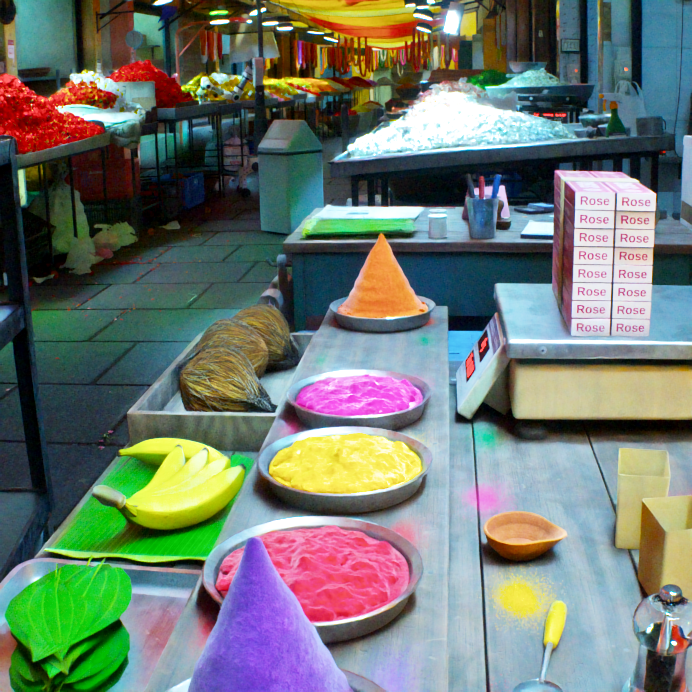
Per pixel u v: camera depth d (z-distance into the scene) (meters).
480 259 2.077
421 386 0.975
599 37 5.675
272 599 0.410
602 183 1.096
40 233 6.042
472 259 2.079
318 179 7.165
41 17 9.893
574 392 1.077
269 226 7.213
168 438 1.043
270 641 0.406
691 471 0.996
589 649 0.690
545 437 1.110
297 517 0.687
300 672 0.410
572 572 0.804
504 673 0.667
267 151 7.038
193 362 1.129
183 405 1.138
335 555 0.612
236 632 0.409
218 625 0.419
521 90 6.466
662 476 0.870
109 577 0.739
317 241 2.091
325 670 0.421
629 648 0.687
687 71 5.530
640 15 5.450
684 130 5.635
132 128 6.899
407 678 0.530
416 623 0.586
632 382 1.066
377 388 0.948
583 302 1.053
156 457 1.034
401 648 0.560
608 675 0.656
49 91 10.124
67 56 9.992
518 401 1.088
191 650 0.561
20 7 9.880
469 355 1.279
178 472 0.935
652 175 3.541
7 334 2.008
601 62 5.647
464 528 0.894
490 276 2.086
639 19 5.470
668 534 0.710
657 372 1.060
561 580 0.792
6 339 1.999
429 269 2.096
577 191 1.020
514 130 3.746
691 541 0.713
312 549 0.619
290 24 14.833
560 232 1.160
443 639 0.568
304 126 6.966
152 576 0.785
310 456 0.781
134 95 7.629
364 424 0.896
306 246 2.088
